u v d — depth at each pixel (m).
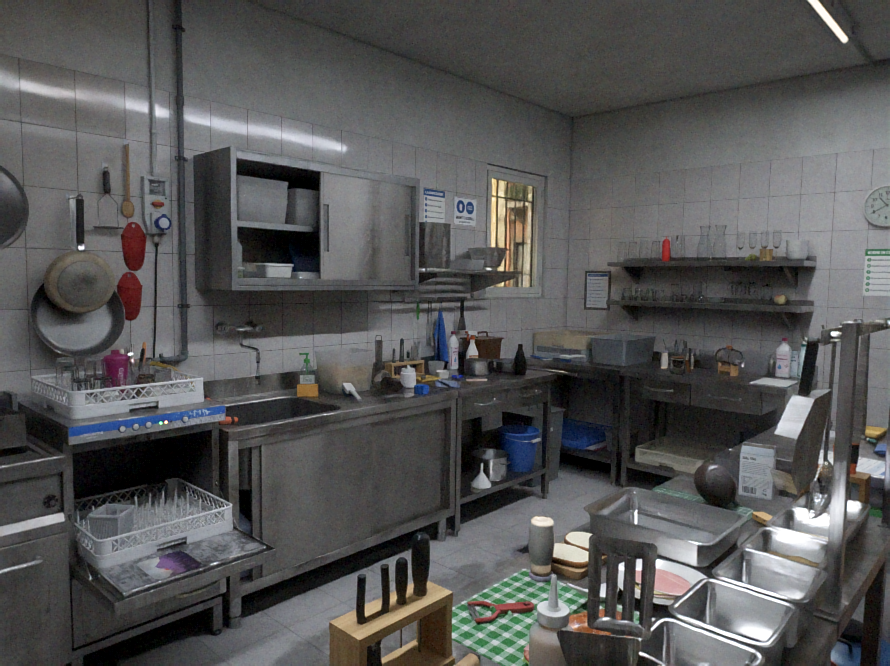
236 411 3.224
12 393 2.562
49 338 2.695
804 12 3.340
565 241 5.615
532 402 4.243
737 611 1.121
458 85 4.492
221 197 2.976
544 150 5.296
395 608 0.999
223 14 3.211
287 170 3.276
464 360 4.286
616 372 4.630
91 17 2.778
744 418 4.720
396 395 3.491
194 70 3.122
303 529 2.944
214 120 3.213
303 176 3.465
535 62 4.170
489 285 4.623
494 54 4.033
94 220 2.840
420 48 3.947
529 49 3.936
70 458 2.251
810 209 4.361
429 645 1.078
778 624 1.076
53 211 2.721
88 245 2.829
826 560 1.325
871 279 4.142
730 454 2.449
